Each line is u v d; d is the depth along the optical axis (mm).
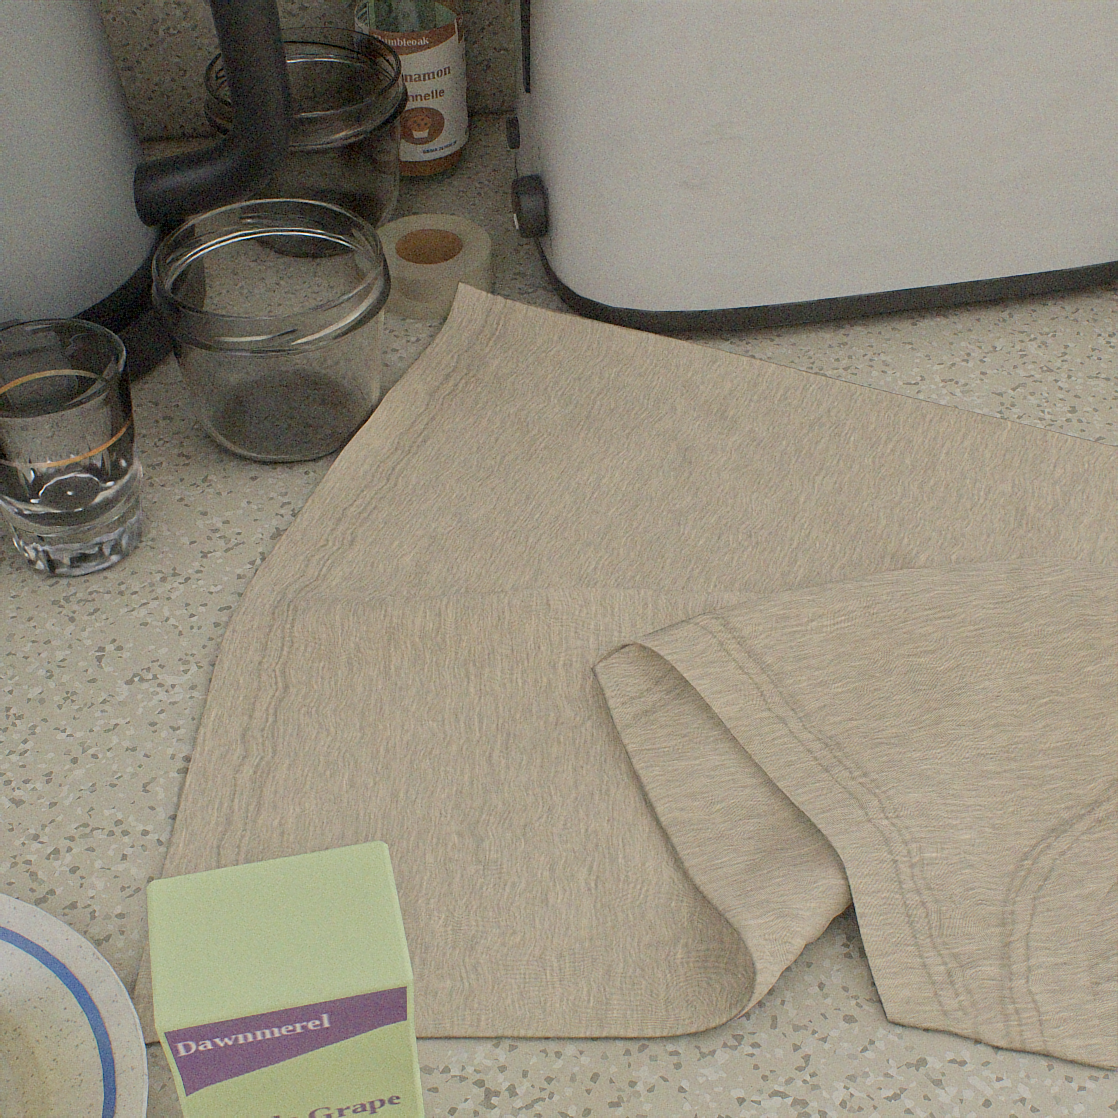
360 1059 351
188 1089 345
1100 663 539
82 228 649
